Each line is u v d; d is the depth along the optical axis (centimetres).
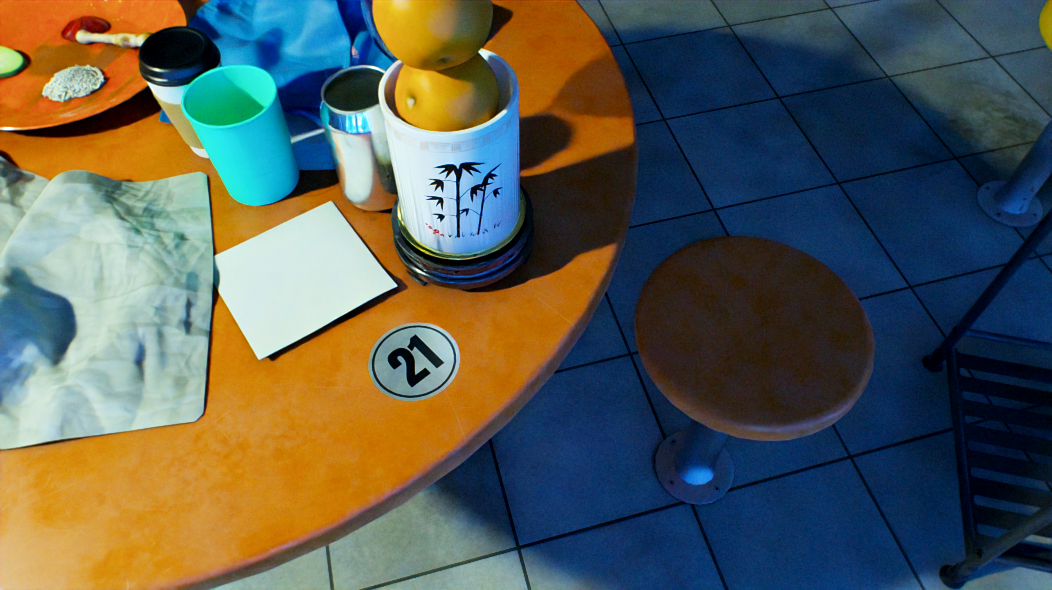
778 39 203.7
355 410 56.9
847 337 96.5
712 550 125.7
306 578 123.2
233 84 65.6
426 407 57.0
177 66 63.2
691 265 103.1
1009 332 150.3
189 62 63.5
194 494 53.2
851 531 127.6
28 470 54.2
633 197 69.7
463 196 54.8
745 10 211.1
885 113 186.9
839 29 206.2
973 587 122.3
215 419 56.5
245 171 64.6
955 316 152.5
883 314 152.7
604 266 64.7
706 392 91.9
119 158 72.1
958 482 125.3
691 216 167.7
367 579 123.1
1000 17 209.3
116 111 75.9
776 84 193.2
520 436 137.5
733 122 185.1
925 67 197.0
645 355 95.6
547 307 62.2
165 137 73.7
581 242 66.2
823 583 122.7
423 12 43.4
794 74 195.4
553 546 126.1
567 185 70.1
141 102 76.6
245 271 64.2
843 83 193.4
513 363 59.2
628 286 156.7
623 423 139.0
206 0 86.6
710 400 91.2
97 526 51.9
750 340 96.5
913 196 171.1
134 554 50.8
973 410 132.3
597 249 65.7
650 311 98.6
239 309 62.0
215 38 81.6
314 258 65.0
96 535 51.5
